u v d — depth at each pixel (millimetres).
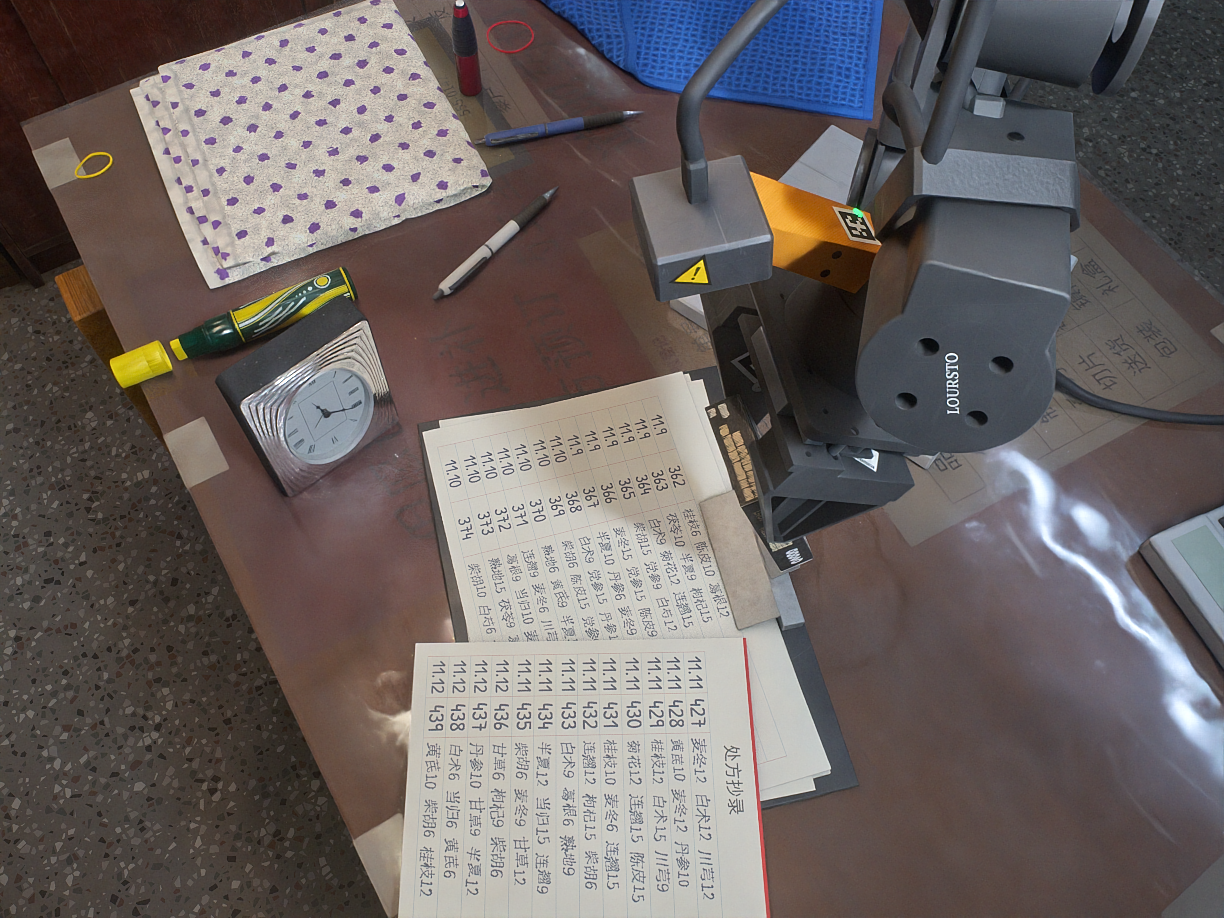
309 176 825
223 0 1723
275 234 797
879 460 455
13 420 1858
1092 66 328
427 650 649
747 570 671
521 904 580
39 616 1685
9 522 1763
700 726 628
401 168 830
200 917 1474
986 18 286
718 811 604
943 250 310
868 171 660
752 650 654
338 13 918
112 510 1775
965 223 321
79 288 985
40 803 1546
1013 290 305
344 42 899
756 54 914
